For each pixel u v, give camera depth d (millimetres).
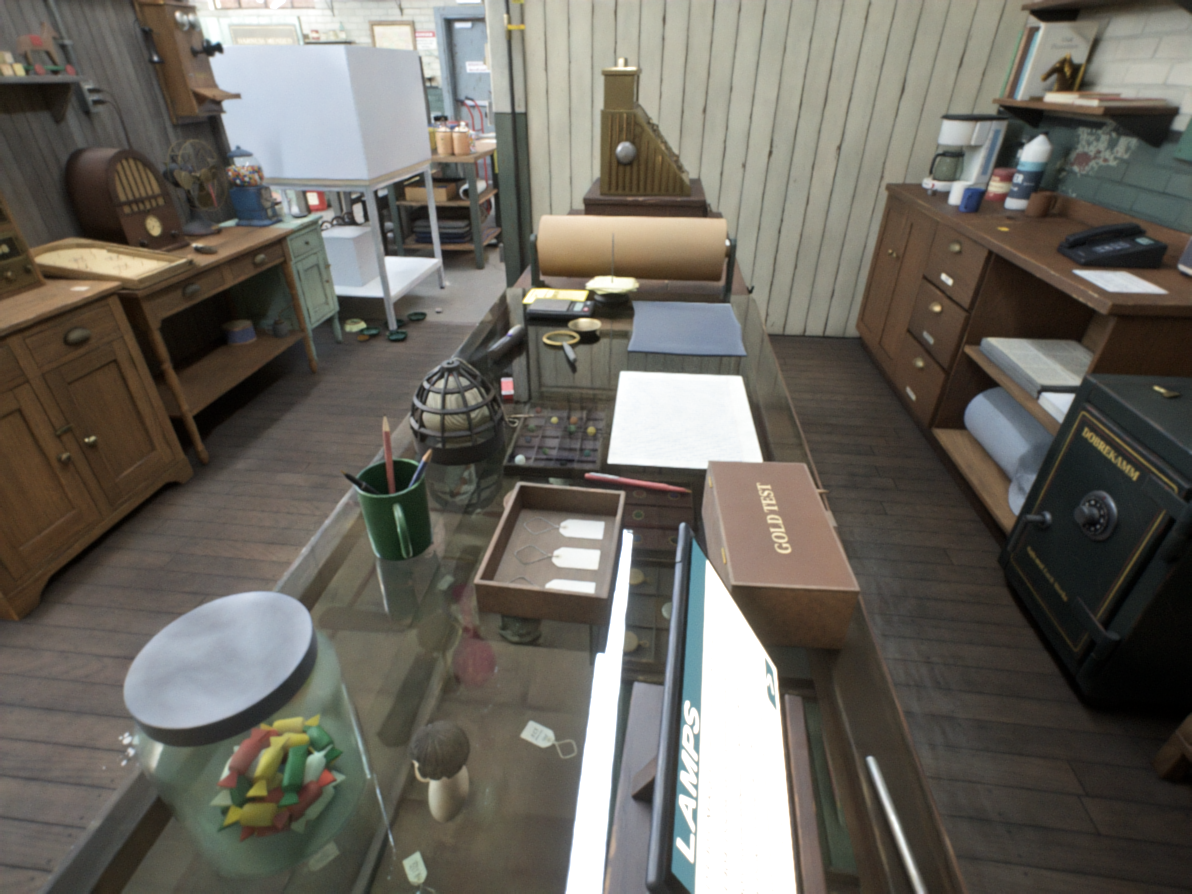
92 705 1614
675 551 1411
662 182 2111
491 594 587
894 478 2482
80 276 2163
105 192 2344
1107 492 1487
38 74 2191
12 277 1959
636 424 920
